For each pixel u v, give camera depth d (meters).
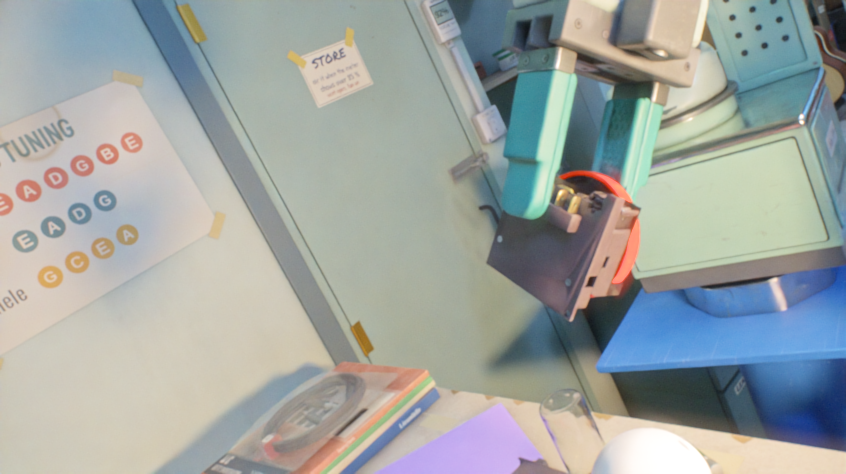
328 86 1.340
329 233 1.315
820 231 0.739
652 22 0.300
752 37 0.864
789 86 0.818
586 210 0.326
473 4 2.030
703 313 0.895
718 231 0.804
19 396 0.989
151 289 1.112
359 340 1.326
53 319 1.022
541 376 1.626
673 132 0.806
